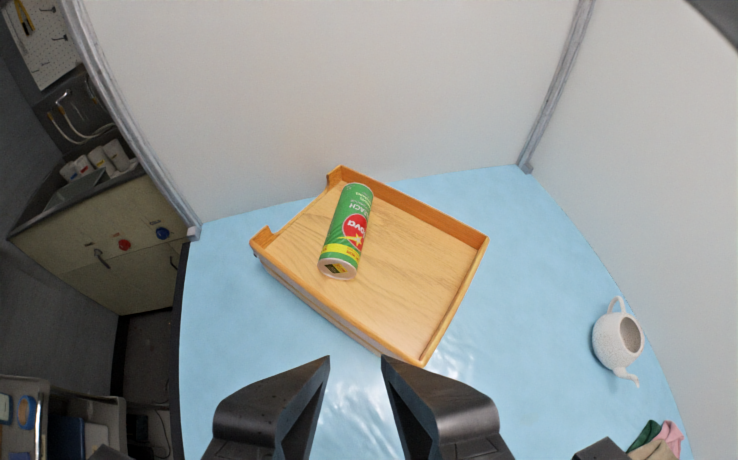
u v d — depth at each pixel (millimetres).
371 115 502
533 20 364
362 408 358
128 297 963
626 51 288
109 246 690
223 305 463
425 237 477
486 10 346
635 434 252
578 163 532
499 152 691
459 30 378
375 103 481
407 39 382
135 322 1147
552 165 626
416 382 82
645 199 362
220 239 564
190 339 414
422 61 424
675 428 202
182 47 280
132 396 885
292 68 378
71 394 356
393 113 510
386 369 115
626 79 319
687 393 233
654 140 306
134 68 267
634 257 412
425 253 455
